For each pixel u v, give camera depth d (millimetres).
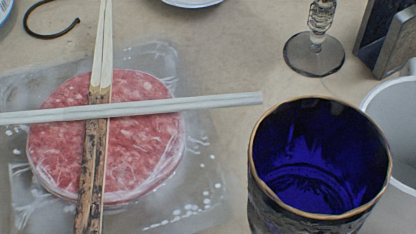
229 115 390
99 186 315
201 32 439
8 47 434
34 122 339
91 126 339
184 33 439
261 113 390
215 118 389
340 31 436
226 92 402
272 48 427
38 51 431
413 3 410
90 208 307
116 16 452
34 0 466
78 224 301
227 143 376
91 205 308
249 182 198
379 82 404
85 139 334
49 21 451
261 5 456
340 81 406
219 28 441
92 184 316
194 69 416
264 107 393
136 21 448
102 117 341
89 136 335
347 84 404
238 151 372
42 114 341
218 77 411
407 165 356
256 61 420
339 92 400
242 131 382
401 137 337
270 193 180
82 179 318
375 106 299
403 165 356
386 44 376
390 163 185
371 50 421
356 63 416
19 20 452
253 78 410
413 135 331
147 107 341
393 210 271
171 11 454
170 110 341
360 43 413
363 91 400
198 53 426
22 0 467
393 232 292
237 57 422
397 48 382
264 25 442
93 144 331
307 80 407
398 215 273
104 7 401
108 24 391
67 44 435
